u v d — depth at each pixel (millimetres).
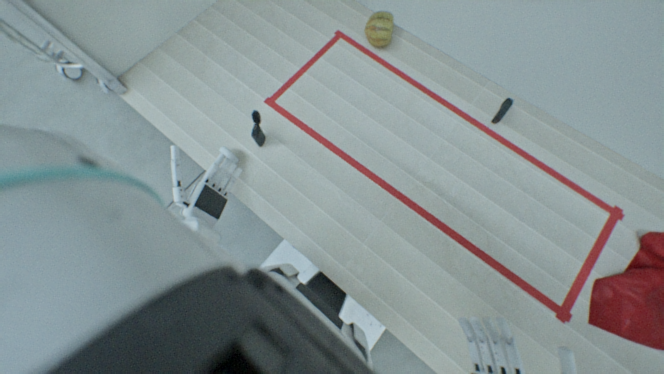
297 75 784
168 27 809
